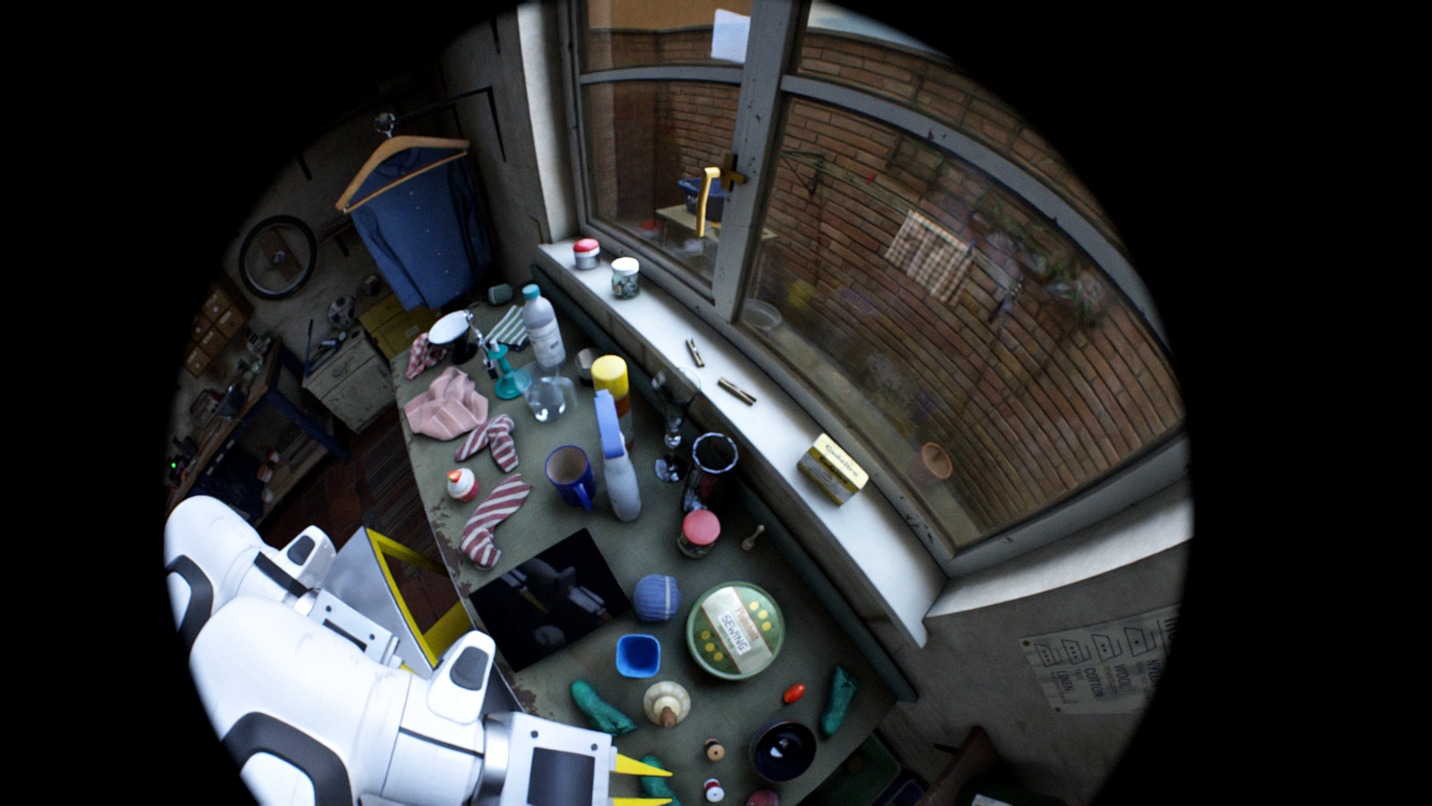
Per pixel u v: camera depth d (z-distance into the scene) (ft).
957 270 2.852
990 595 0.995
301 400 4.679
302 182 1.737
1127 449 2.044
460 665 0.562
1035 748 0.800
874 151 2.959
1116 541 0.469
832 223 4.572
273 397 3.109
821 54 2.010
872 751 2.519
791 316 6.942
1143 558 0.333
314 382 3.967
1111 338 1.716
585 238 2.485
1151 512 0.354
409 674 0.500
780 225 5.454
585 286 2.175
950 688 1.321
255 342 2.658
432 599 4.542
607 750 0.695
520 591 1.736
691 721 1.708
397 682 0.446
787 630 1.939
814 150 3.661
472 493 2.120
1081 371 2.374
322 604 0.606
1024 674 0.831
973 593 1.126
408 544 4.841
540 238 2.489
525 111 1.272
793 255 5.759
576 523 2.140
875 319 5.248
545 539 2.087
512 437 2.369
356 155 2.140
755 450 1.682
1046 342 2.703
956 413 4.849
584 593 1.813
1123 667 0.383
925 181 2.755
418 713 0.425
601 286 2.147
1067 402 2.803
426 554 4.812
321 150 1.569
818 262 5.413
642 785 1.443
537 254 2.862
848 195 3.919
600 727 1.529
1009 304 2.930
